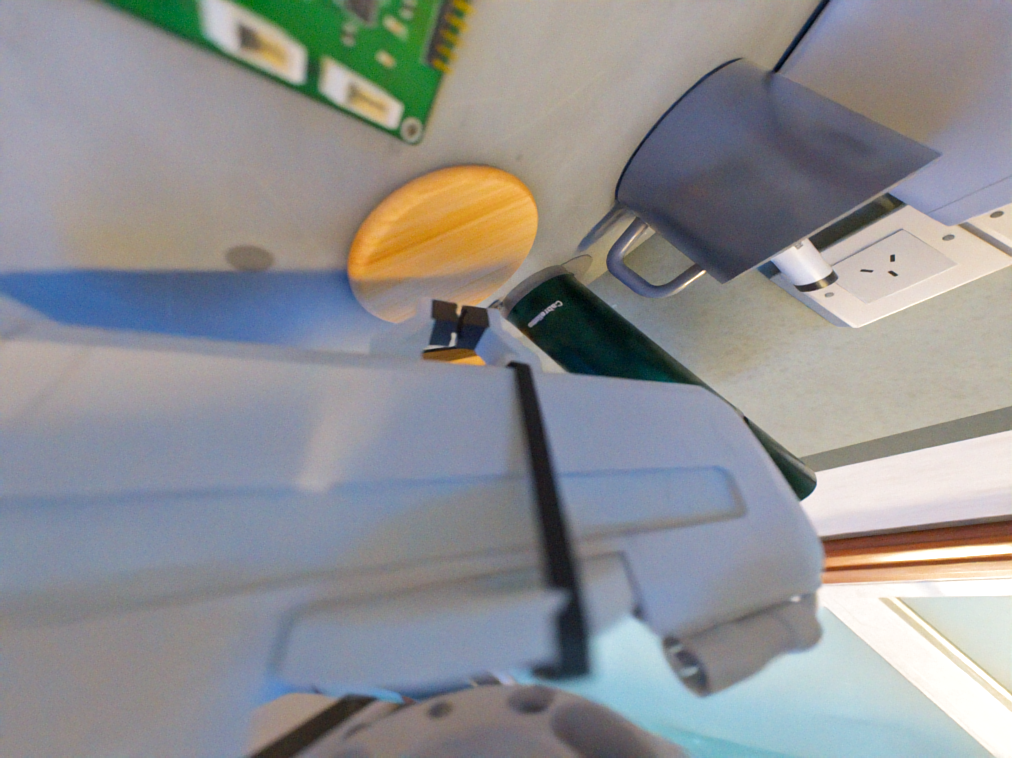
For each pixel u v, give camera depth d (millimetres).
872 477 273
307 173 70
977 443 235
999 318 211
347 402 55
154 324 84
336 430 51
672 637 63
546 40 72
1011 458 229
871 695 359
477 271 142
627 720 50
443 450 55
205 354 53
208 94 50
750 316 279
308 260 92
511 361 83
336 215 84
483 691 62
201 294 83
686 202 133
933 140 118
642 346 195
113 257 64
